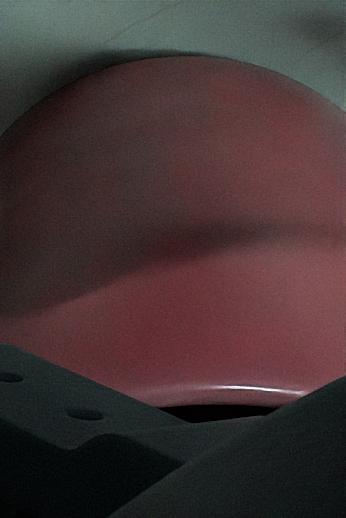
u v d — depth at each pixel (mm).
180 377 138
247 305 151
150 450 74
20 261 173
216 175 180
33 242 176
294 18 219
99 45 221
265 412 251
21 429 83
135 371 140
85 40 220
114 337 147
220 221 168
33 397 91
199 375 138
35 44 220
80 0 217
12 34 220
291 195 179
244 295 153
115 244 166
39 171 196
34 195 189
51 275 165
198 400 137
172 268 158
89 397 93
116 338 146
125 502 76
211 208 171
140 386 137
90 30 220
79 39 220
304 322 150
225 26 220
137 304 152
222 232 166
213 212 170
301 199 179
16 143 214
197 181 178
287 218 172
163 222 168
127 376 139
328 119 214
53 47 221
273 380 138
